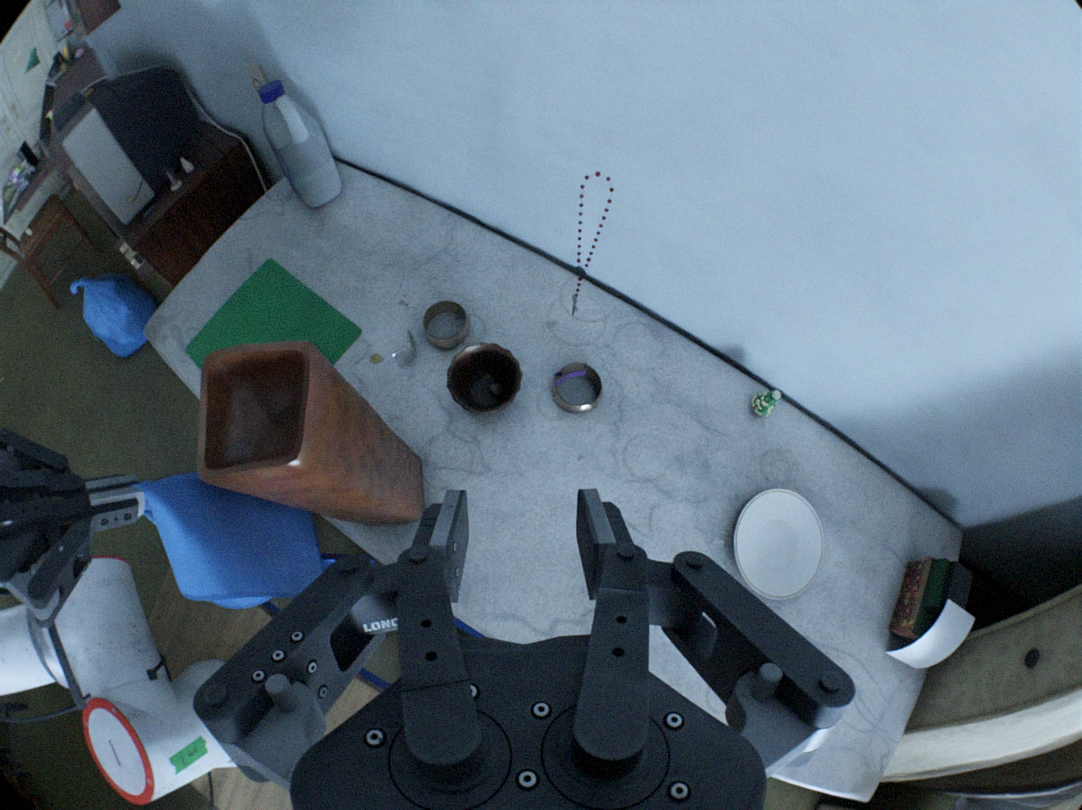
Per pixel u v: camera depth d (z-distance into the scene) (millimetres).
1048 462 355
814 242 407
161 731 230
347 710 407
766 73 289
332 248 668
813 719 62
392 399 584
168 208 756
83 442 1224
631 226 551
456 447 568
